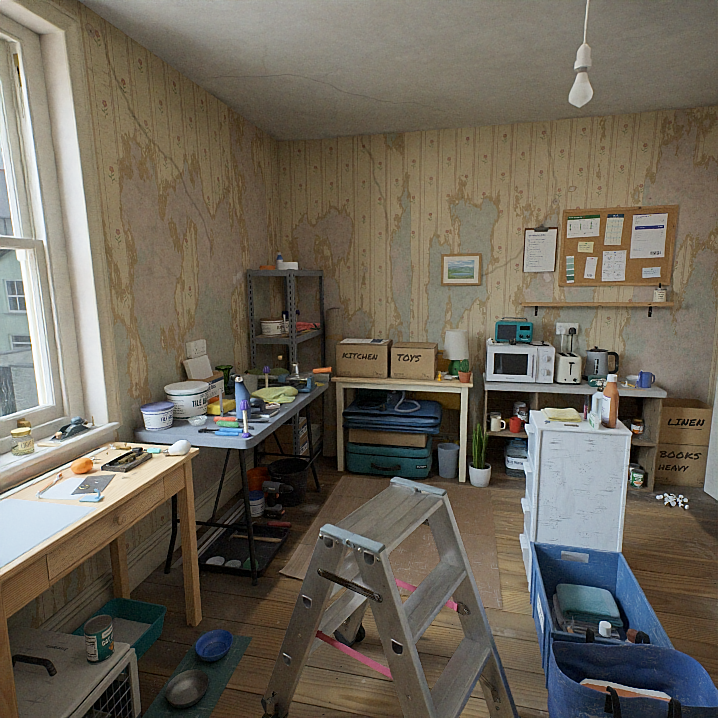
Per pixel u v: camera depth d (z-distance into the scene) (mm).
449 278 3723
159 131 2402
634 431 3397
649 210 3348
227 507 3094
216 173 2939
